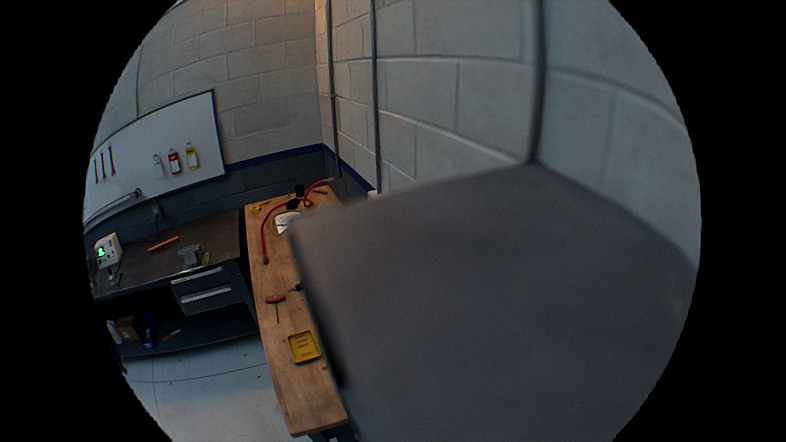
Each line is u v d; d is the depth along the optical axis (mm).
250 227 1724
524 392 152
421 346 192
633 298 203
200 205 1821
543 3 357
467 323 208
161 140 1451
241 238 2003
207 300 1520
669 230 280
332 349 500
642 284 215
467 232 312
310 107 1902
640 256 254
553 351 175
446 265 267
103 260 1255
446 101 725
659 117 249
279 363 923
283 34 1560
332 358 512
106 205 1325
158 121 1380
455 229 318
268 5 1396
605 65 312
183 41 1219
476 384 162
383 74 989
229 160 1797
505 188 407
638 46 217
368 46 1031
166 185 1601
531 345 183
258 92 1687
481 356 181
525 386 155
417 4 680
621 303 201
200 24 1219
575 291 224
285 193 2109
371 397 158
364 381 169
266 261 1401
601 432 103
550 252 275
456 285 244
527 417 135
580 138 415
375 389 163
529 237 300
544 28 388
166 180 1587
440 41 661
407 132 953
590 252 270
